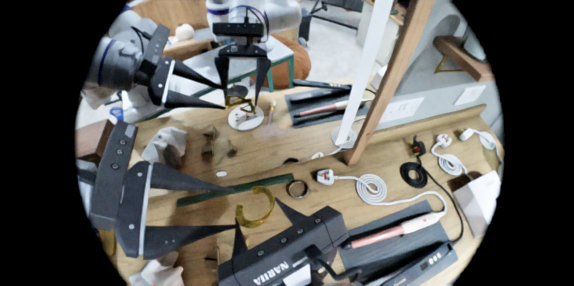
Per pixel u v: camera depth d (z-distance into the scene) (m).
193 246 0.514
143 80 0.238
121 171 0.168
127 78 0.228
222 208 0.579
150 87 0.250
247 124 0.366
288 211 0.311
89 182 0.144
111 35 0.177
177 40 0.213
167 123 0.311
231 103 0.315
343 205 0.574
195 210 0.576
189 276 0.468
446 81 0.527
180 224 0.551
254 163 0.491
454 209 0.544
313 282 0.184
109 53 0.193
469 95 0.616
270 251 0.156
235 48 0.243
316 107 0.378
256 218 0.560
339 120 0.435
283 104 0.348
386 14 0.251
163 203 0.589
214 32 0.219
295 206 0.577
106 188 0.146
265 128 0.390
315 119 0.409
